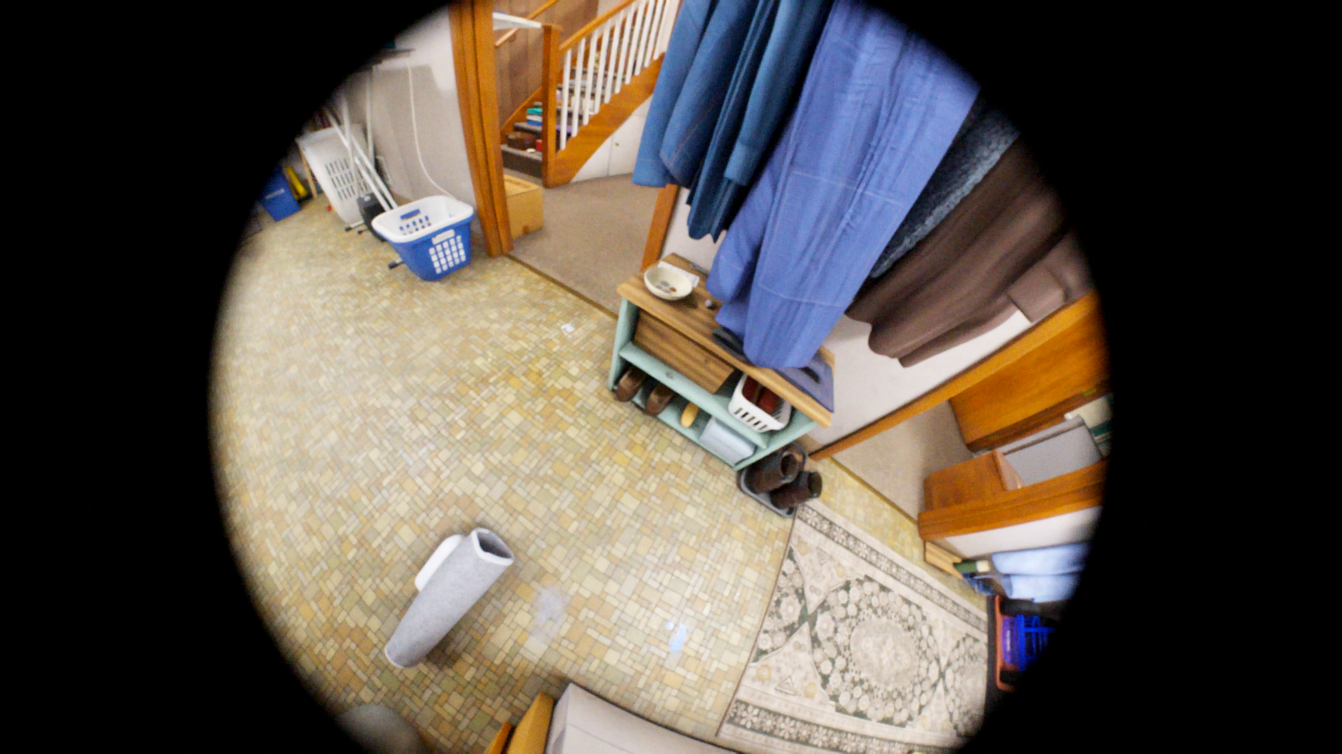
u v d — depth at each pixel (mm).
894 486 1098
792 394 529
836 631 676
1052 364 1024
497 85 1331
